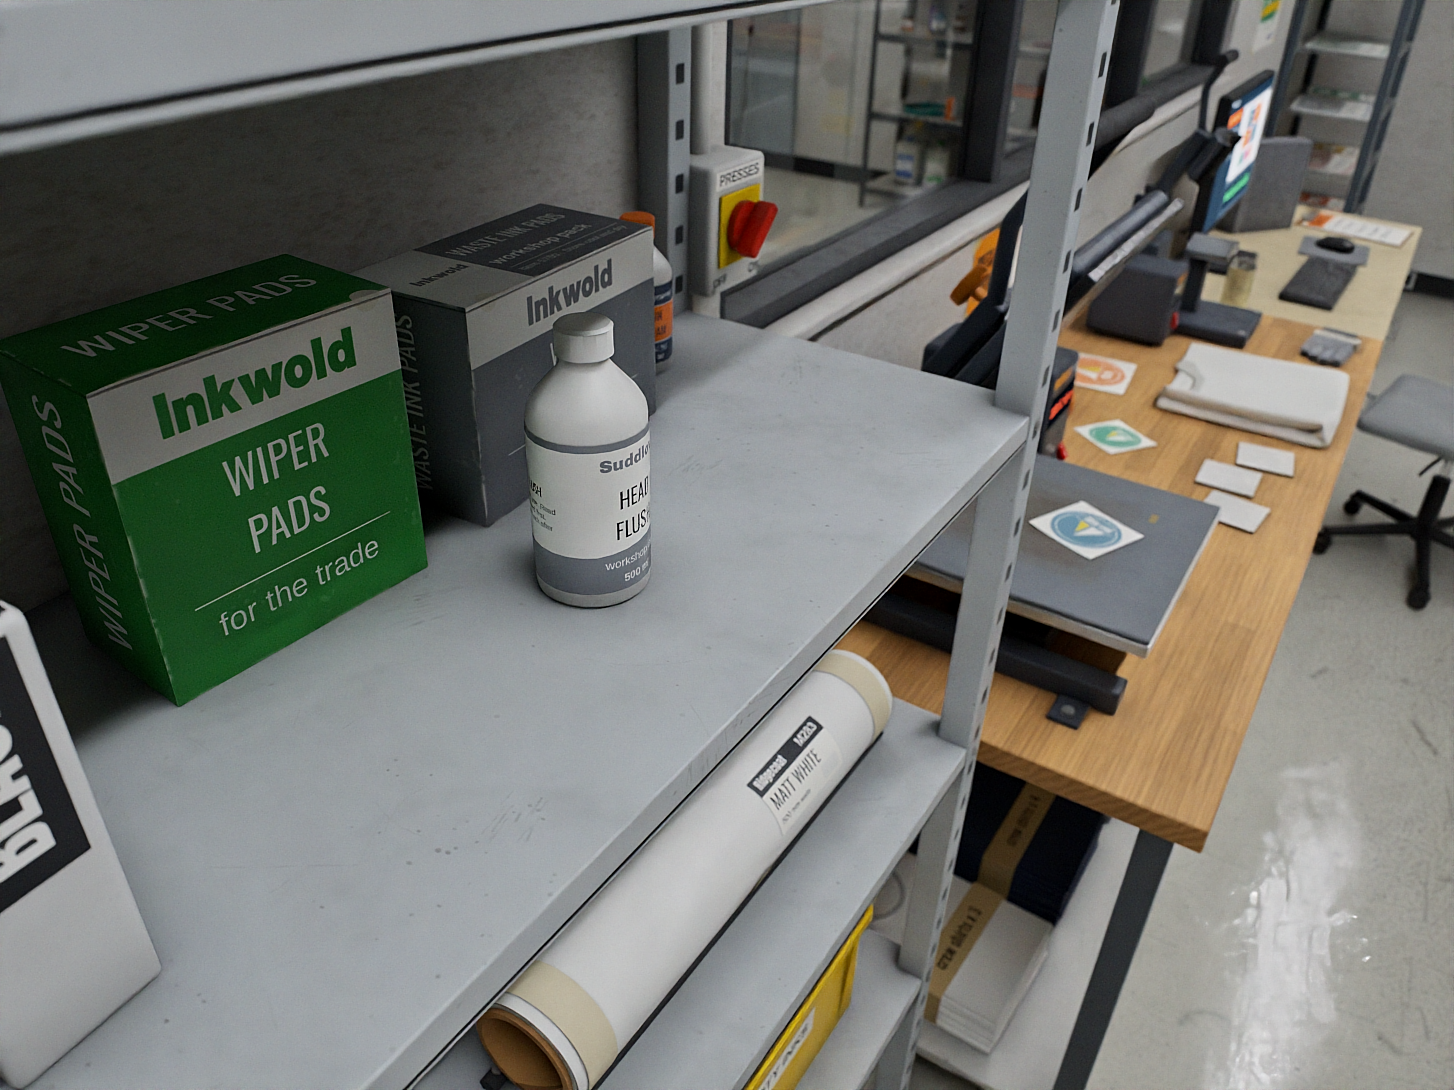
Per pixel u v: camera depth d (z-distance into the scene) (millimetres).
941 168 6008
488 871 511
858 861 1013
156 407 531
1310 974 1965
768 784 956
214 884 499
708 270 1105
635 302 852
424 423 748
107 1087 413
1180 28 5320
